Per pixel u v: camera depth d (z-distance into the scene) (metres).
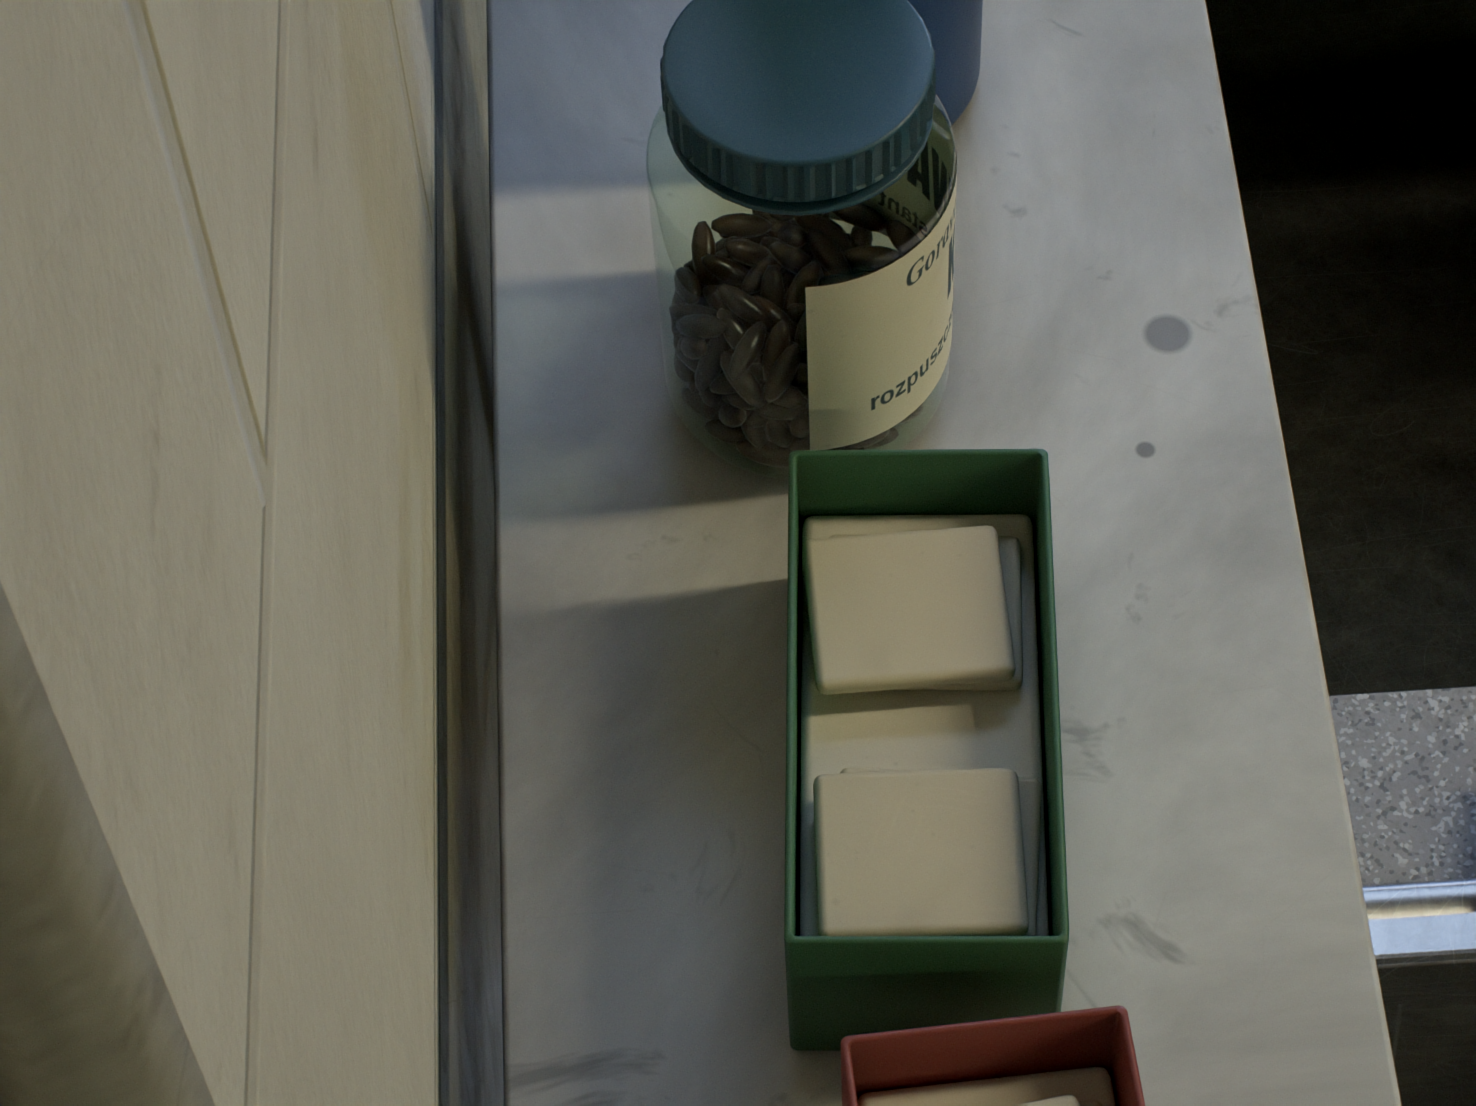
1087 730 0.860
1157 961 0.823
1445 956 1.424
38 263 0.372
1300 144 2.840
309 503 0.596
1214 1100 0.802
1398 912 1.434
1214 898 0.832
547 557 0.897
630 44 0.998
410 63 0.857
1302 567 0.886
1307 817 0.844
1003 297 0.940
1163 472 0.904
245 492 0.519
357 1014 0.618
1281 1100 0.802
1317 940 0.825
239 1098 0.475
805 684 0.830
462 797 0.871
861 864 0.787
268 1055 0.505
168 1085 0.300
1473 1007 1.456
